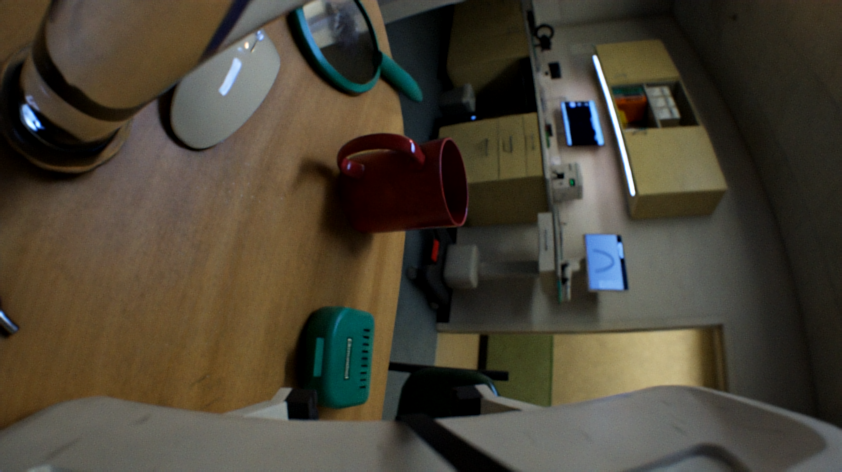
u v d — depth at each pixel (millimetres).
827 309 1265
